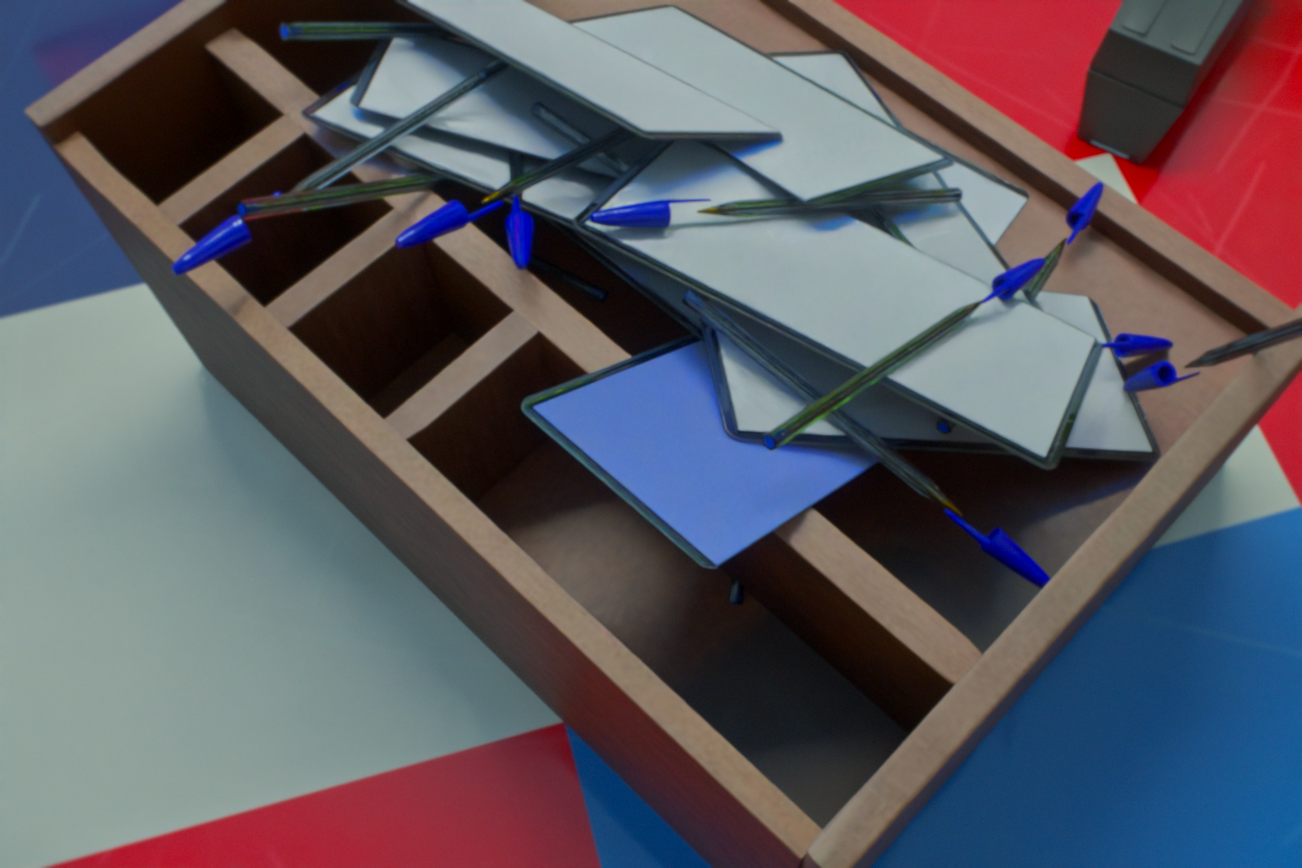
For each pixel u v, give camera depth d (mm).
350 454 422
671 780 401
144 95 449
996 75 648
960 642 355
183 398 575
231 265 453
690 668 420
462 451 415
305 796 498
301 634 526
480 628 495
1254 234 603
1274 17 662
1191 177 618
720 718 413
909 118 517
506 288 408
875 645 374
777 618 427
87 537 547
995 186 500
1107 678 512
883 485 447
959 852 485
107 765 504
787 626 425
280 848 490
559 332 400
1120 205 484
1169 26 574
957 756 366
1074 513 442
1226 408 372
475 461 427
